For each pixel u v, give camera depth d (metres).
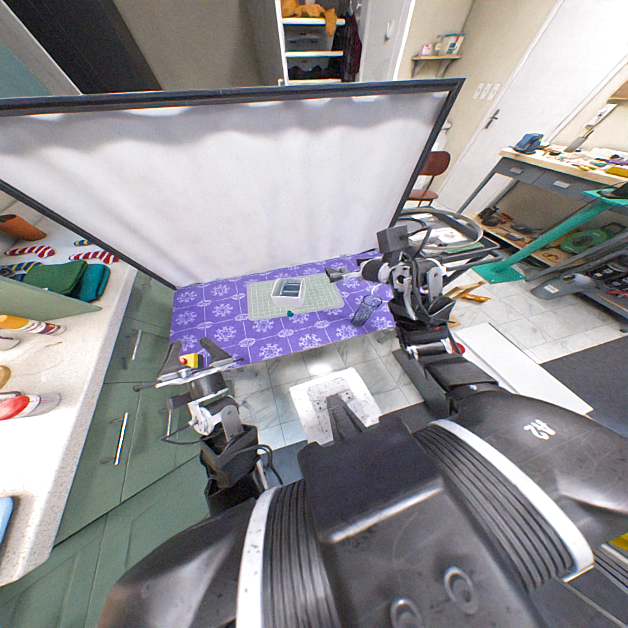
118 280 0.642
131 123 0.351
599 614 0.690
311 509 0.110
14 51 0.801
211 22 1.475
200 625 0.086
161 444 0.563
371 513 0.092
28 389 0.423
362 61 1.441
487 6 1.642
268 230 0.664
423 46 1.824
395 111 0.439
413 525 0.088
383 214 0.754
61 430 0.372
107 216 0.492
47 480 0.326
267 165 0.479
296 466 0.966
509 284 1.729
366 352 1.345
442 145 2.375
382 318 0.700
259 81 1.817
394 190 0.659
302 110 0.397
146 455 0.510
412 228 1.000
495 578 0.078
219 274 0.826
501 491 0.109
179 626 0.086
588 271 1.595
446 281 1.131
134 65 1.255
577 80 1.382
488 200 2.173
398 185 0.645
